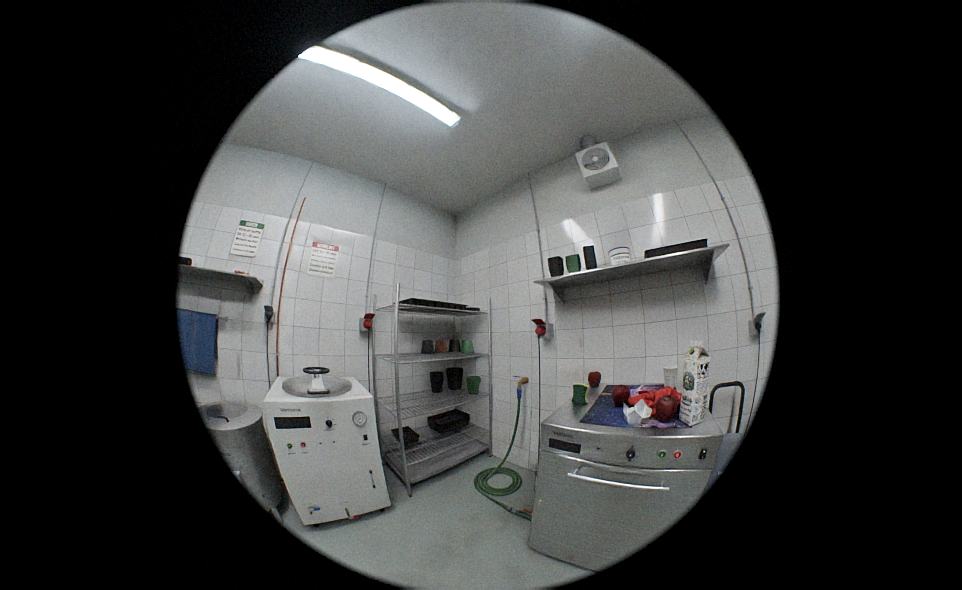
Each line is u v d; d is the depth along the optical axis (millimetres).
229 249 698
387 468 1214
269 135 703
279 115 599
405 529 618
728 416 429
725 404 468
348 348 1325
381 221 1643
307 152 1035
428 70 664
